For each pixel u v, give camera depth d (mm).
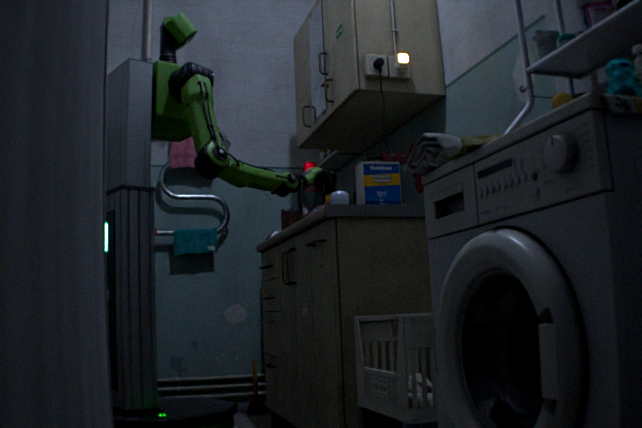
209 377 3435
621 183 888
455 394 1233
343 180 3689
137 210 1970
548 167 963
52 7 364
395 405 1572
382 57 2391
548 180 998
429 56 2490
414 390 1500
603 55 1529
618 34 1398
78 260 550
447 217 1337
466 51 2324
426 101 2550
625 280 863
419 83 2456
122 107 2043
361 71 2393
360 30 2422
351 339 1951
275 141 3799
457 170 1306
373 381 1721
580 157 921
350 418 1908
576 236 935
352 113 2674
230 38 3827
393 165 2117
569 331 912
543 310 950
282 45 3915
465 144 1211
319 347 2106
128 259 1931
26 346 269
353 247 2003
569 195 947
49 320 348
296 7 3987
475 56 2261
